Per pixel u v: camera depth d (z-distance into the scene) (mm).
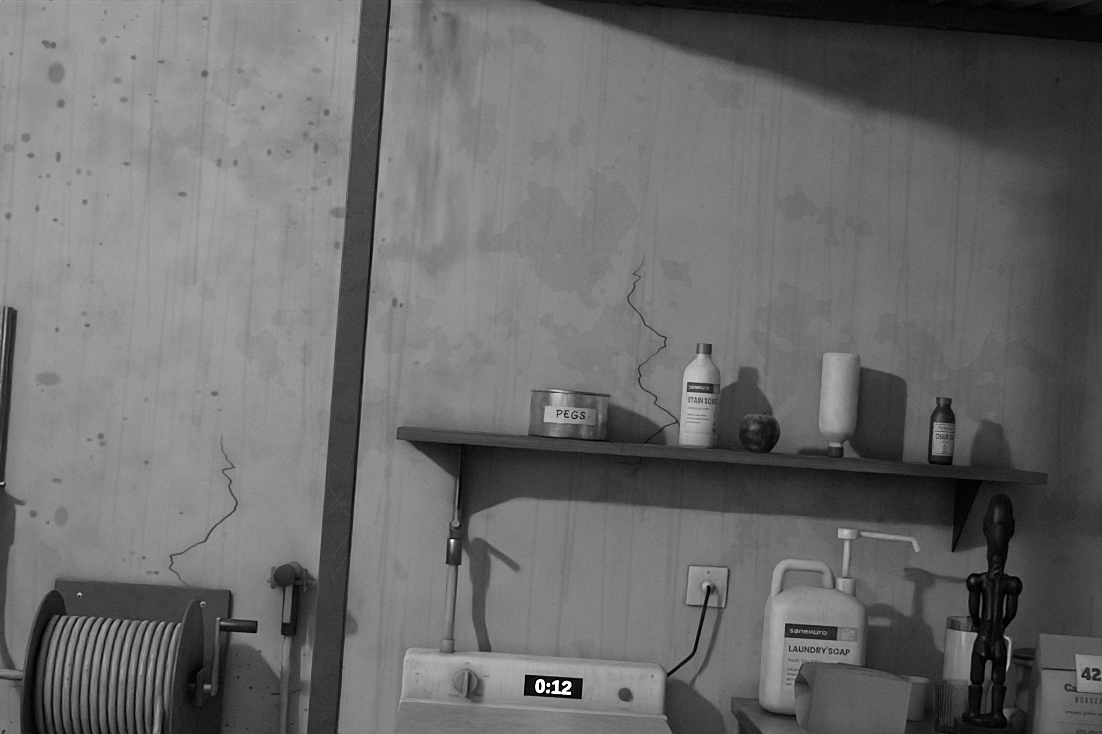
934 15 3455
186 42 3445
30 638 3082
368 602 3435
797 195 3480
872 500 3472
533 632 3444
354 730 3429
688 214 3472
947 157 3492
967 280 3488
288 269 3443
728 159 3477
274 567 3336
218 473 3430
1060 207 3497
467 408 3449
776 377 3471
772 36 3485
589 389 3458
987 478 3278
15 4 3435
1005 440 3484
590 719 3179
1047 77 3502
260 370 3437
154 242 3435
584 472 3454
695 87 3477
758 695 3457
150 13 3444
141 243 3434
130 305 3431
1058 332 3492
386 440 3442
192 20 3446
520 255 3459
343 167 3451
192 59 3445
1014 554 3480
